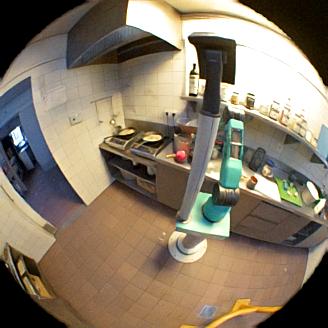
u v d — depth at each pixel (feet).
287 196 1.859
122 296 2.135
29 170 7.659
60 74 1.855
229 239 3.827
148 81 3.774
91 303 1.460
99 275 2.690
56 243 3.224
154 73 3.435
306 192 1.505
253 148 3.274
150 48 2.657
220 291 2.097
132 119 5.426
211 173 2.823
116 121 5.327
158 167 3.689
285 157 2.533
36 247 2.076
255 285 1.687
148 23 0.930
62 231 3.835
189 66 2.729
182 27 1.624
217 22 0.949
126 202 5.549
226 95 2.148
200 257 3.332
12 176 3.645
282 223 2.065
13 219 1.217
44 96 1.790
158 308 1.818
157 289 2.511
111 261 3.278
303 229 1.554
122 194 5.930
